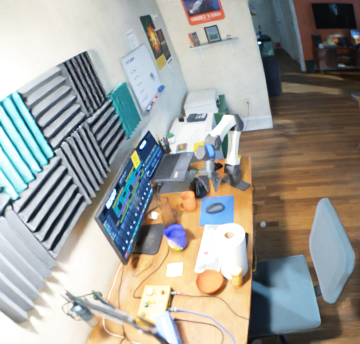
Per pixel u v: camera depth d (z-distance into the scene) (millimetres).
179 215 1590
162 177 1687
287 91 3989
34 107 972
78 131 1206
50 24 1047
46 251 975
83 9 1282
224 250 1035
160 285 1221
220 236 1062
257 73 2853
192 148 2048
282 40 5975
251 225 1332
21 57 911
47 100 1022
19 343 864
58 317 1063
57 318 1057
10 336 833
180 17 2626
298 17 3741
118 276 1420
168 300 1152
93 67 1301
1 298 773
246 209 1424
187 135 2236
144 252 1461
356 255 1635
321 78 4010
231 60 2846
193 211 1571
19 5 860
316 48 3791
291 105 3579
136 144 1820
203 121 2339
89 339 1192
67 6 1150
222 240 1044
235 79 3010
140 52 1965
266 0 5523
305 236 1966
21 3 868
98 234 1368
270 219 2241
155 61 2300
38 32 982
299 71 4556
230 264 1083
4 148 839
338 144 2569
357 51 3395
